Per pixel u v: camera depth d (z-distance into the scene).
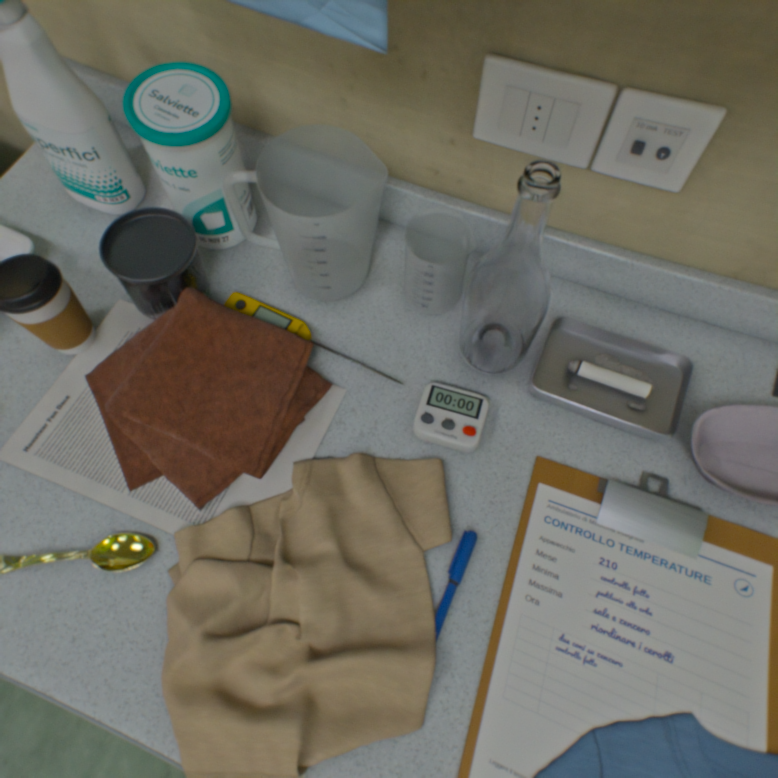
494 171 0.680
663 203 0.631
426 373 0.696
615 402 0.674
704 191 0.605
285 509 0.620
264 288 0.751
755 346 0.704
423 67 0.616
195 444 0.628
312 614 0.553
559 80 0.562
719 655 0.564
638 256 0.687
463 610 0.583
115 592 0.597
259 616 0.571
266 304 0.740
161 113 0.645
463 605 0.585
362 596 0.575
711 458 0.644
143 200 0.813
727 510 0.623
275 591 0.563
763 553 0.603
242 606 0.557
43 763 1.339
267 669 0.551
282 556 0.580
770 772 0.527
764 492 0.629
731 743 0.537
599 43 0.535
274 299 0.744
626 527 0.610
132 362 0.683
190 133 0.631
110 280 0.757
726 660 0.563
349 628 0.570
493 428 0.664
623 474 0.640
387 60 0.627
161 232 0.695
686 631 0.572
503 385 0.687
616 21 0.518
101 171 0.741
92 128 0.703
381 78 0.646
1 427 0.674
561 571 0.595
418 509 0.618
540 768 0.528
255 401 0.642
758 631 0.573
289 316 0.716
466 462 0.648
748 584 0.590
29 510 0.634
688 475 0.639
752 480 0.634
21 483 0.646
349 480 0.627
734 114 0.541
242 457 0.624
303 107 0.722
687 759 0.528
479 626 0.577
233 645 0.542
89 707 0.557
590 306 0.732
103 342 0.717
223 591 0.567
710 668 0.560
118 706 0.556
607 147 0.595
